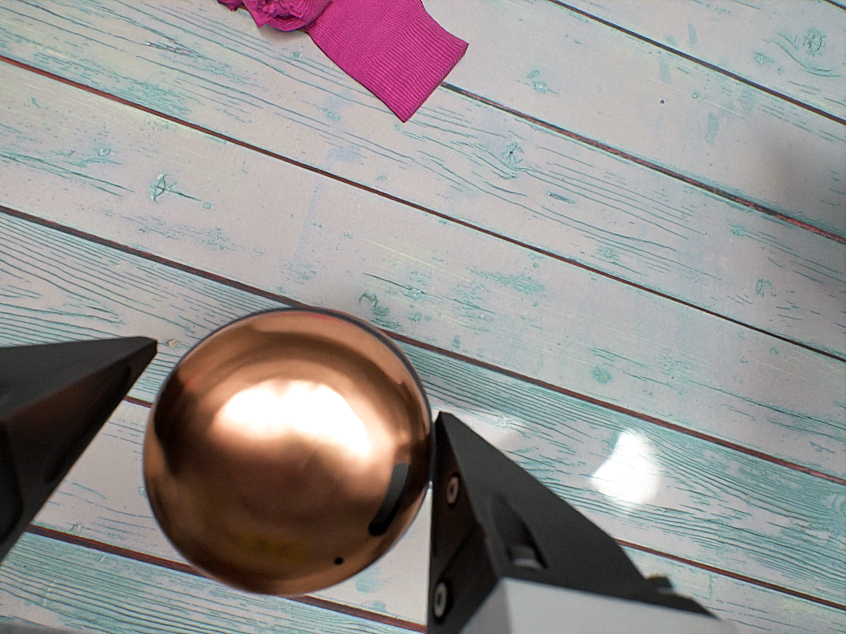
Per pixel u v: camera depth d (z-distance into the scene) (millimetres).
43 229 259
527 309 292
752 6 322
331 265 278
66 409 84
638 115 308
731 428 307
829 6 330
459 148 291
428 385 283
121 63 268
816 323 318
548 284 295
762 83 320
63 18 265
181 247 268
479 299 289
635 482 297
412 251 285
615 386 298
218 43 275
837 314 320
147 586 258
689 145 311
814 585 310
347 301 279
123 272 263
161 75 270
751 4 322
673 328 304
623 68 308
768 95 320
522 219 294
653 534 297
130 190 266
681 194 309
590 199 301
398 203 285
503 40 298
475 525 83
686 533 300
